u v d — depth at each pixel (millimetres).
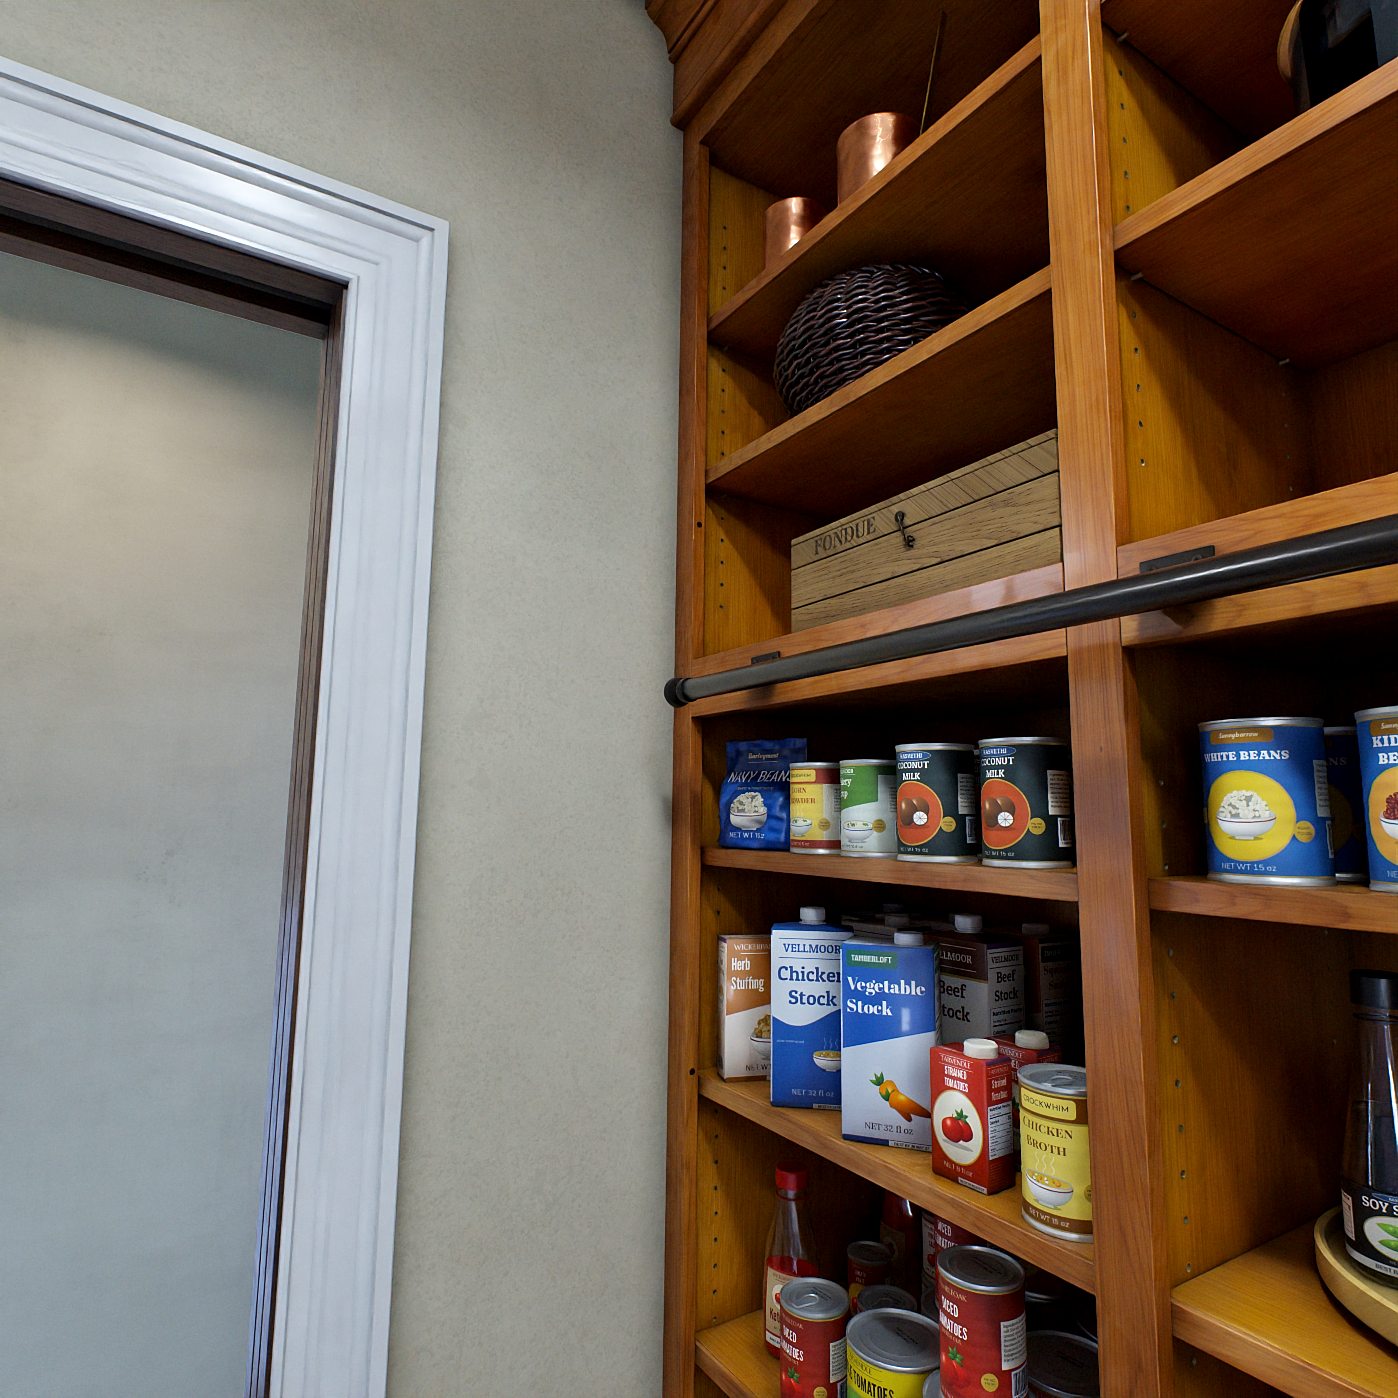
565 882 1078
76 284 1914
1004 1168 775
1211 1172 658
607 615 1149
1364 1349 546
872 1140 878
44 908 1771
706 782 1181
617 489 1177
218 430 2034
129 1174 1799
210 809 1945
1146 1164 598
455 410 1067
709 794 1181
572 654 1116
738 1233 1134
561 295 1162
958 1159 787
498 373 1102
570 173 1190
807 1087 984
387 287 1020
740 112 1203
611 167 1227
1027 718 1137
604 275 1202
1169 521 723
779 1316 1032
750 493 1237
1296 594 548
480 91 1130
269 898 1989
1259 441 823
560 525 1126
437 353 1031
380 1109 916
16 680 1785
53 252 951
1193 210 652
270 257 963
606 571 1155
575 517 1139
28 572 1815
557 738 1093
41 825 1782
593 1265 1046
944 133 872
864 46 1097
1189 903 609
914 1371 828
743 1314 1126
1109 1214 617
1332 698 846
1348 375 857
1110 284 689
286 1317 862
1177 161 795
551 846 1073
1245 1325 570
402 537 995
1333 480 860
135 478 1935
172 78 936
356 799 944
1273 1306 593
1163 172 779
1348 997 802
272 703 2034
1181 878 642
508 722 1061
